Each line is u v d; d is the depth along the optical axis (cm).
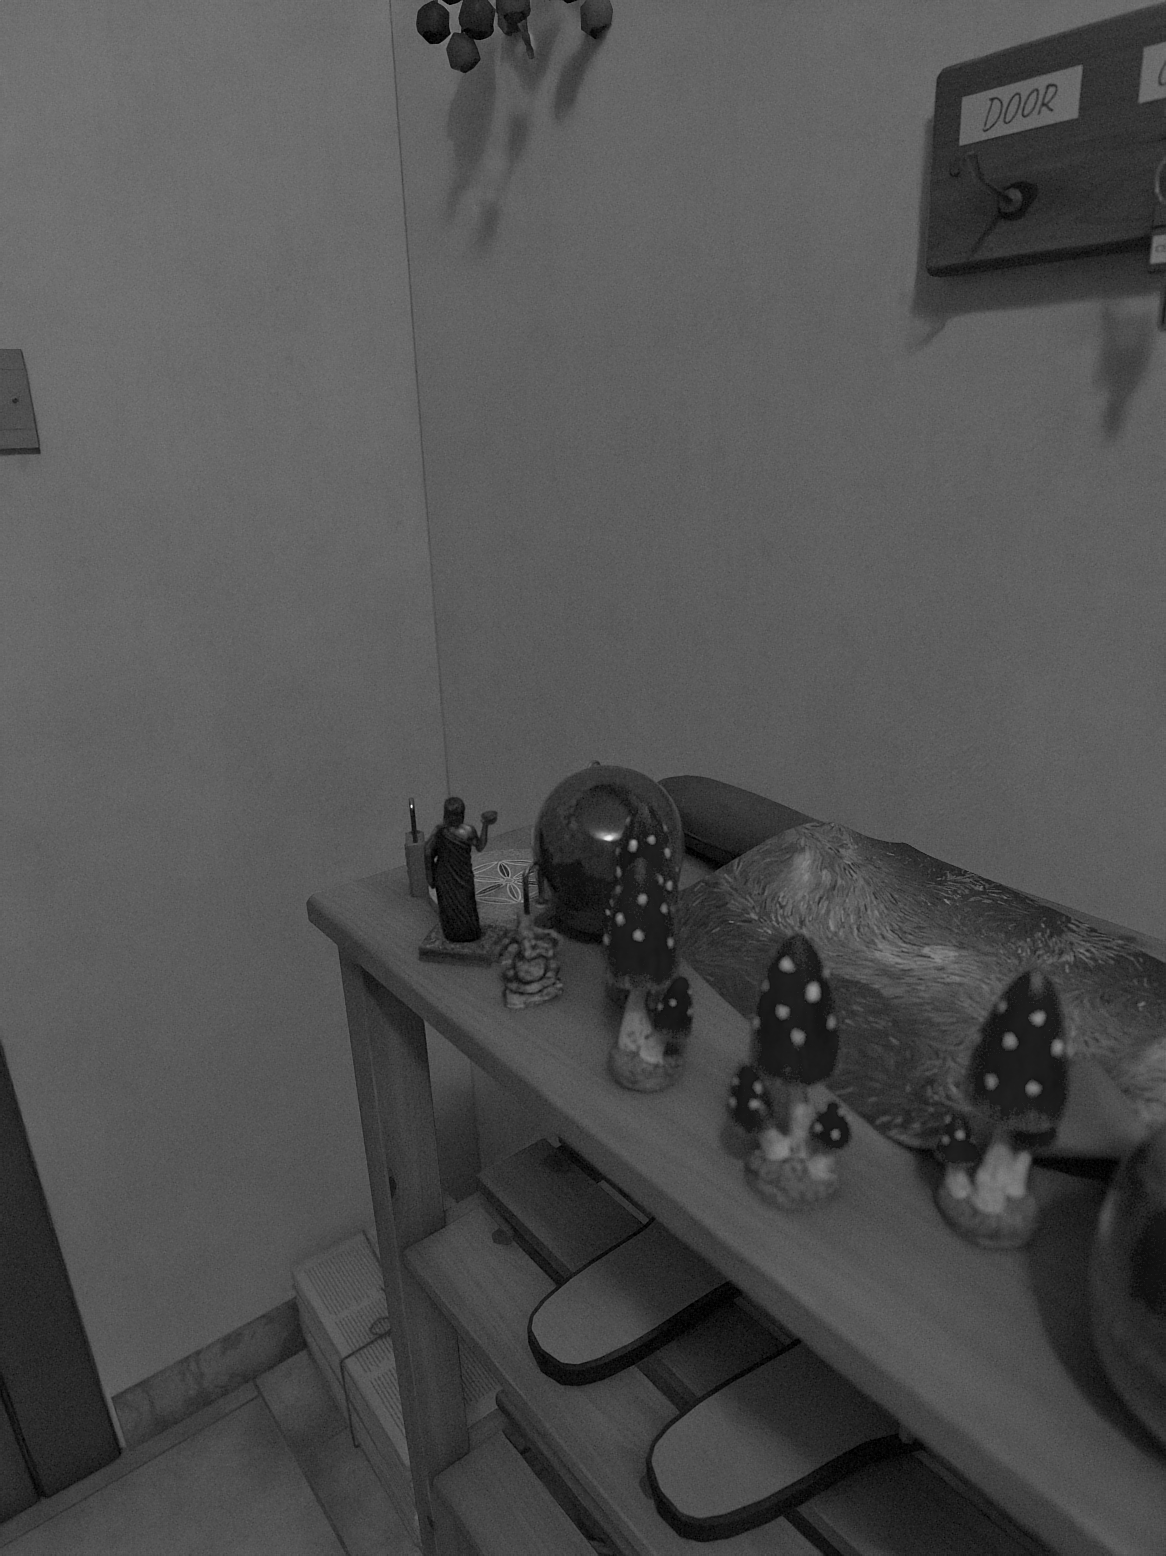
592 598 83.5
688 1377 54.7
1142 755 50.5
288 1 81.3
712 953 50.0
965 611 56.6
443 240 88.4
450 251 88.0
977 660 56.7
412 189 90.4
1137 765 50.8
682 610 75.2
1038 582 52.7
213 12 78.0
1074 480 50.0
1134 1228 23.6
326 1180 114.8
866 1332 28.7
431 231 89.6
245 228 83.9
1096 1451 24.9
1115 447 48.0
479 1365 100.0
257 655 94.2
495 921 53.0
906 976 47.4
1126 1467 24.4
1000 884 56.6
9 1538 96.4
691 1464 48.2
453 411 93.6
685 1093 39.6
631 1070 39.7
